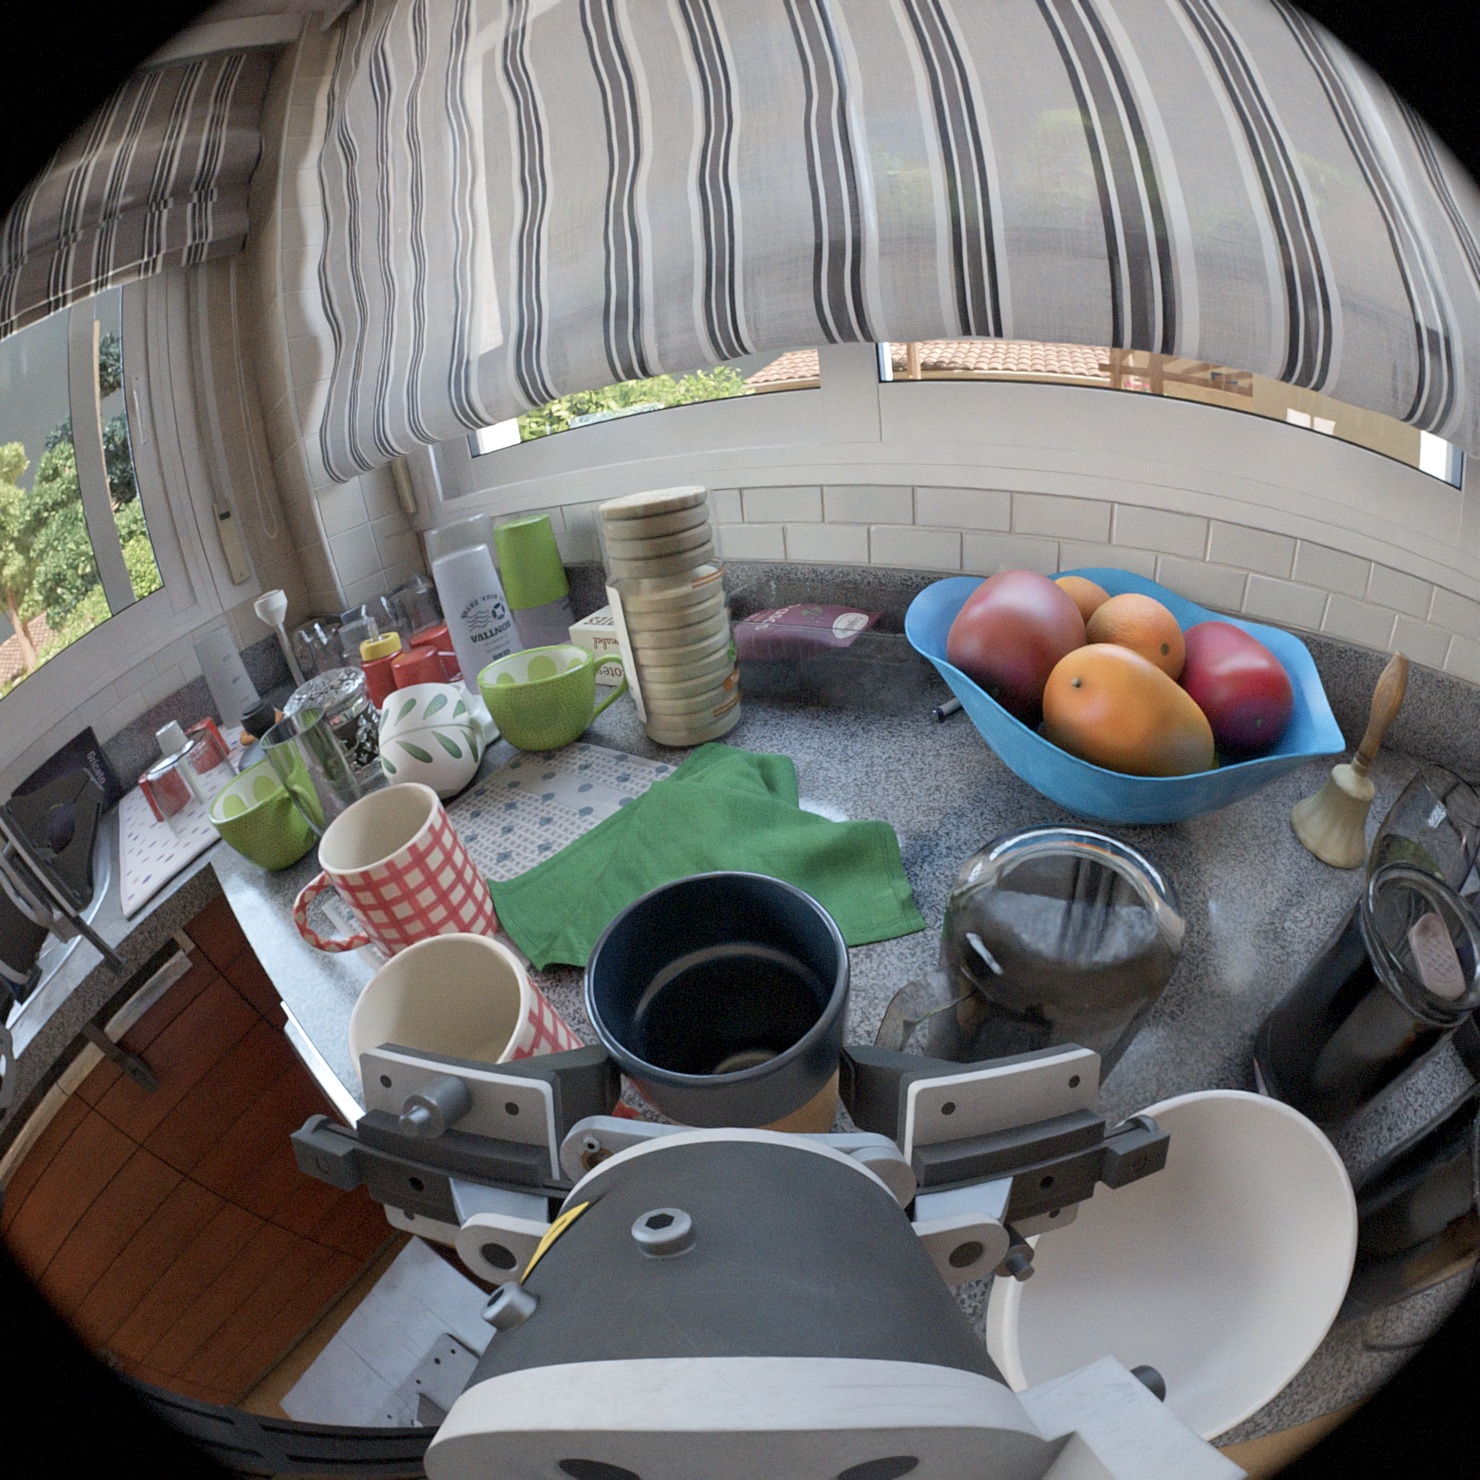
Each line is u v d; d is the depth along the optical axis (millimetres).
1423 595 259
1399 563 266
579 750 510
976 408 449
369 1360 212
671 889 189
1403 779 291
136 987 304
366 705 491
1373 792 234
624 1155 62
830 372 493
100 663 515
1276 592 371
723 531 646
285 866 384
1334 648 340
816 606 572
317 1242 450
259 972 469
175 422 537
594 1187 55
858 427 514
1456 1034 98
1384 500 257
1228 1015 202
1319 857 263
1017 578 331
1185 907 271
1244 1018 197
